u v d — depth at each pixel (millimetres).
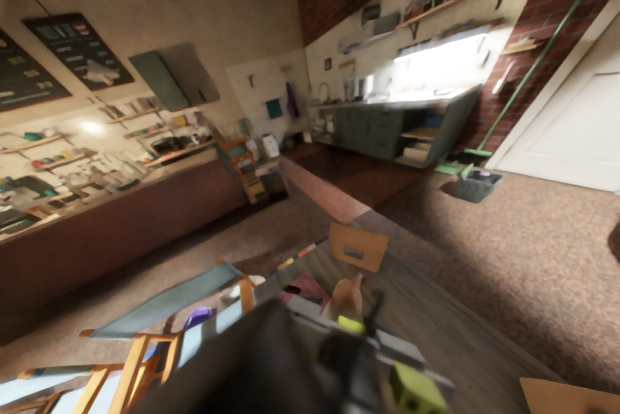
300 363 53
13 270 1562
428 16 1609
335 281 544
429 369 346
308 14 2852
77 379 1151
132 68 2383
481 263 1087
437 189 1737
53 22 1904
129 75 2393
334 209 1903
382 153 2336
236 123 3249
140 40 2285
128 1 2077
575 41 1082
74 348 1345
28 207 1494
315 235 1658
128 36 2218
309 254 656
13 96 2029
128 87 2462
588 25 1026
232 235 2004
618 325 749
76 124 2403
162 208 1942
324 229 1693
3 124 2104
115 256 1970
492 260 1084
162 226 2061
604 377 658
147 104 2660
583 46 1063
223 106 3198
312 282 558
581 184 1335
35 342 1490
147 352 1175
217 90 3016
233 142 2222
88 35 2060
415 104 1667
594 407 213
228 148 2114
